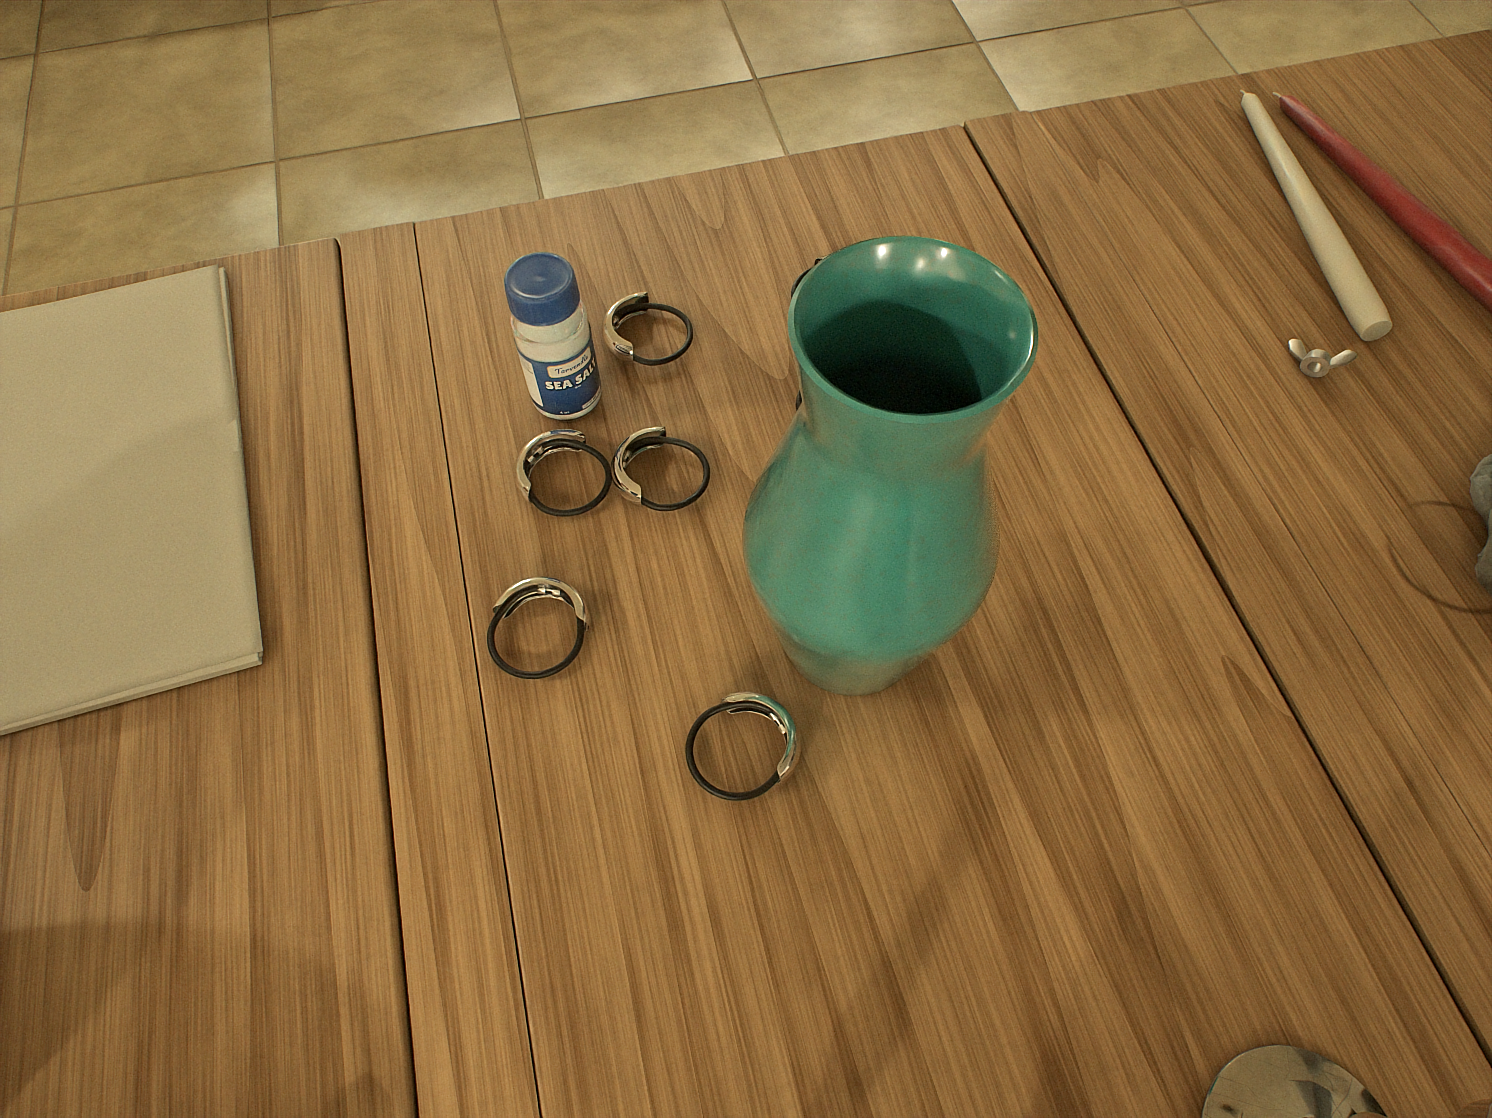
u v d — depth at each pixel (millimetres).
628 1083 445
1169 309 667
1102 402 630
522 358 582
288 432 621
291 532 585
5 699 529
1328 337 654
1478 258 659
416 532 586
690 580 569
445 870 491
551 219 713
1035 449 612
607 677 540
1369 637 549
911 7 2092
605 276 685
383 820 503
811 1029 455
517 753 520
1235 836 497
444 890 486
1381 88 777
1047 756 518
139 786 512
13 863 493
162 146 1892
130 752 521
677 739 523
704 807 506
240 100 1957
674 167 1855
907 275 373
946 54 2015
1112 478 602
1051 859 492
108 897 485
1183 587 565
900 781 511
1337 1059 448
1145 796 507
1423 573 568
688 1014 459
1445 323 659
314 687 538
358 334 661
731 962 470
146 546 574
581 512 585
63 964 470
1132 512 590
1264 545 577
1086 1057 449
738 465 608
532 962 470
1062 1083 444
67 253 1755
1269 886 485
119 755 520
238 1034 455
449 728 527
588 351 586
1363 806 503
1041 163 737
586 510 586
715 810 505
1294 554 574
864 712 530
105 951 473
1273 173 731
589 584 568
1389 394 631
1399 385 634
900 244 363
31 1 2120
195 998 462
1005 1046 452
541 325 551
